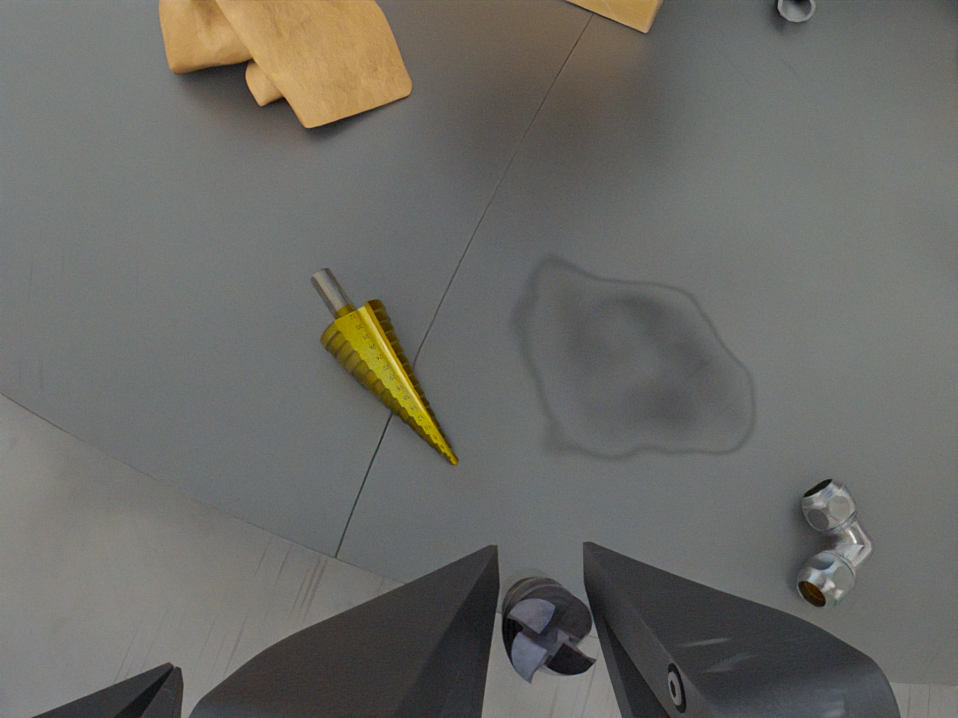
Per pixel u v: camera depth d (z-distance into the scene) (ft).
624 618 0.283
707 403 1.047
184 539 0.889
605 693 1.100
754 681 0.196
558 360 0.977
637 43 1.456
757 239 1.290
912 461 1.147
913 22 2.058
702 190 1.300
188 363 0.700
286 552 0.980
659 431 0.984
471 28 1.267
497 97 1.203
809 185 1.438
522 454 0.869
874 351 1.257
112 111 0.806
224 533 0.937
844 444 1.110
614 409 0.972
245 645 0.846
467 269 0.990
